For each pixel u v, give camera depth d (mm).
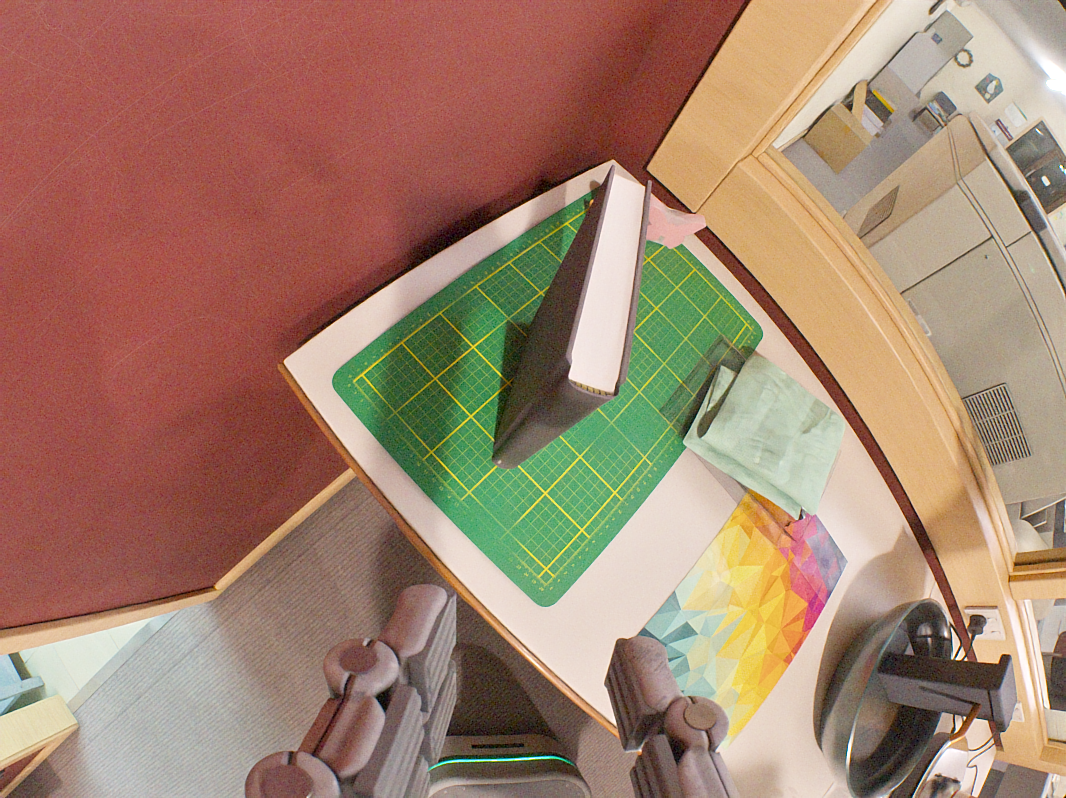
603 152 573
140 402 283
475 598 352
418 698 64
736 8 285
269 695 867
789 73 293
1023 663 336
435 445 380
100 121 110
